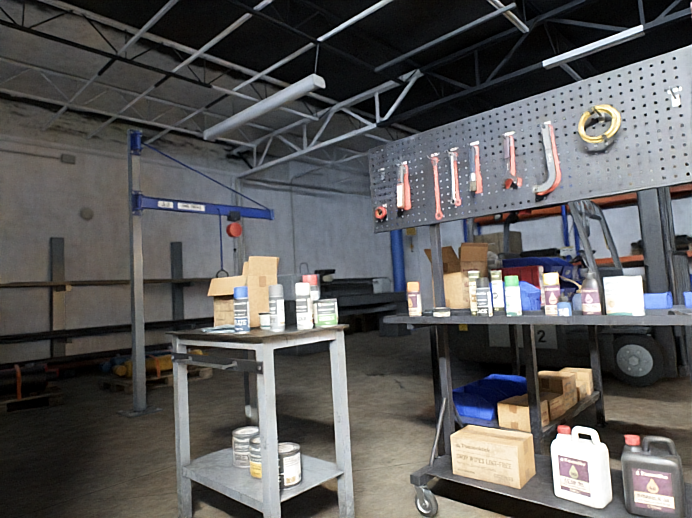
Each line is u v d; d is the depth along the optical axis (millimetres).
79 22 5530
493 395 3066
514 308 2109
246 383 2593
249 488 1954
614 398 4156
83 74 6807
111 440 3769
